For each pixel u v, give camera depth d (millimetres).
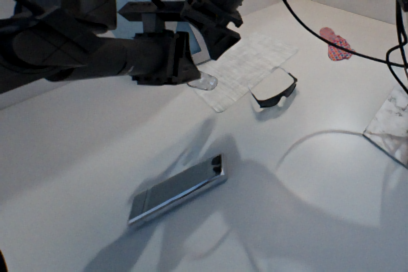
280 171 365
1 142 454
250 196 333
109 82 620
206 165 360
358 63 630
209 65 665
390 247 272
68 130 472
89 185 363
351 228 291
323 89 540
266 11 1072
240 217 310
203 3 292
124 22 516
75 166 395
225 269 263
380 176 348
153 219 314
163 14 303
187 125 464
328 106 488
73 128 476
